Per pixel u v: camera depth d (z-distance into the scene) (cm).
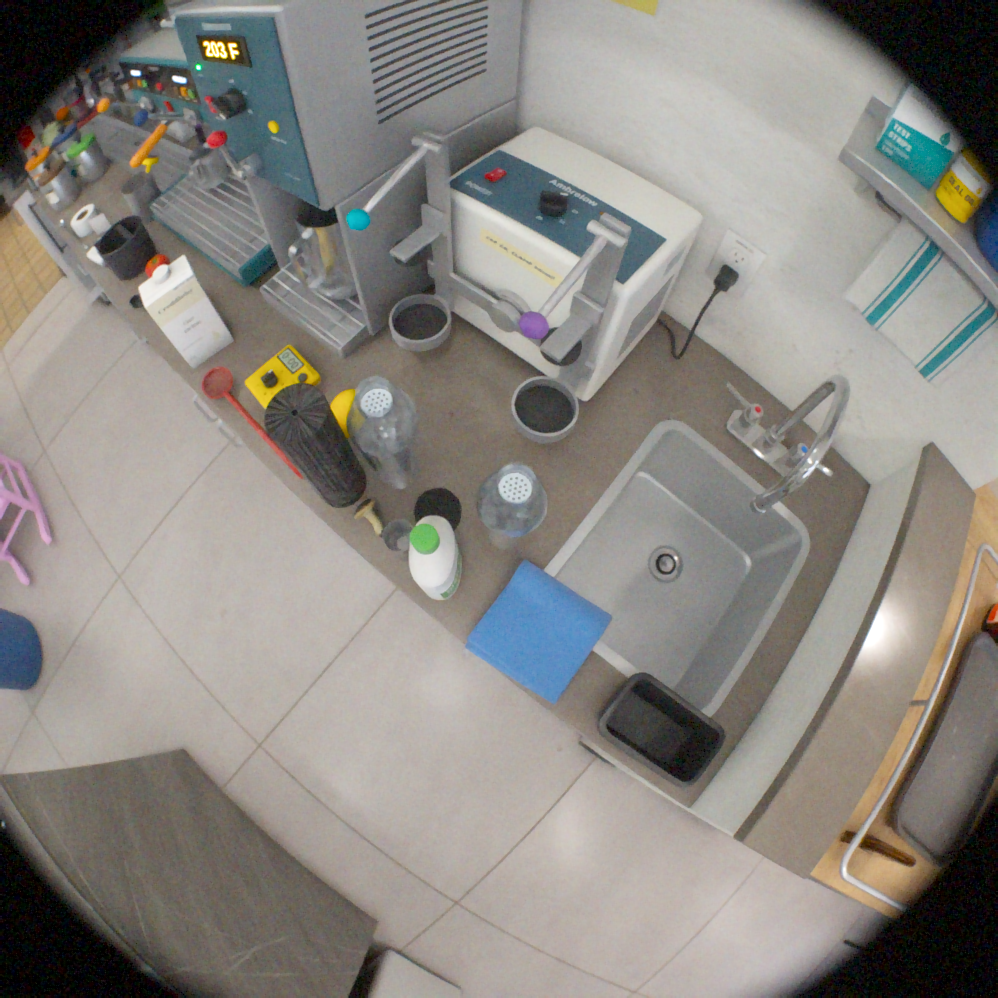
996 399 47.8
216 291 91.9
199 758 144.4
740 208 62.6
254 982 65.6
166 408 183.6
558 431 76.1
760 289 72.0
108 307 200.9
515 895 134.3
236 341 88.0
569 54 57.1
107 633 155.5
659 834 141.2
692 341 90.0
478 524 78.7
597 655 73.1
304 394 58.0
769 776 54.6
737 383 87.6
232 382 83.2
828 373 73.7
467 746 150.8
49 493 171.1
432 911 131.6
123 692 149.2
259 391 81.7
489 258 68.7
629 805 144.9
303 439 56.3
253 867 113.3
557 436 74.3
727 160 57.3
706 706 70.6
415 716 153.3
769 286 70.1
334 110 45.3
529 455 82.2
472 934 128.8
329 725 151.2
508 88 63.7
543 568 76.9
